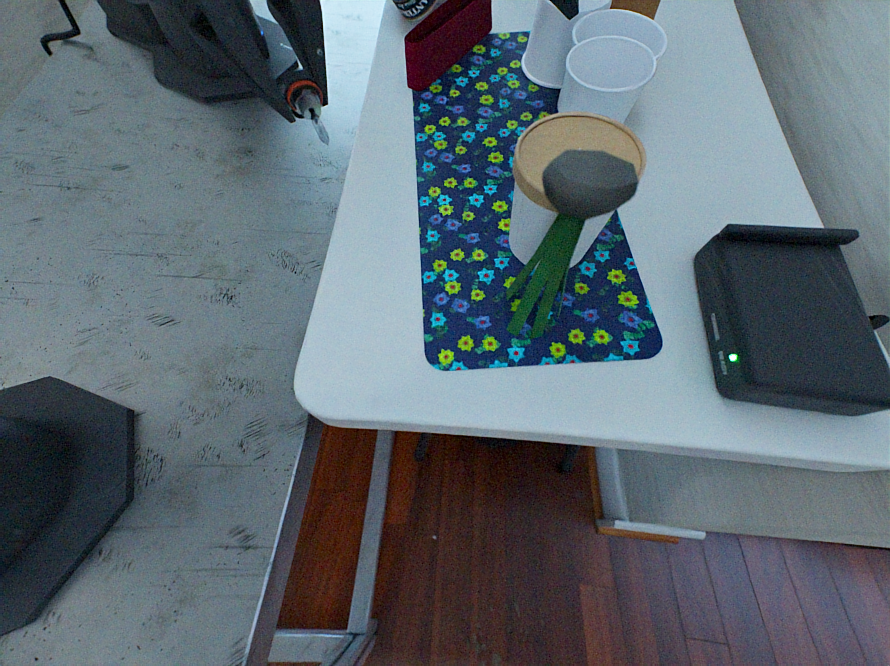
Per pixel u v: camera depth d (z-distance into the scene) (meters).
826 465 0.310
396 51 0.535
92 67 0.611
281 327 0.420
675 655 0.837
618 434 0.303
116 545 0.331
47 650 0.304
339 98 0.597
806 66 0.492
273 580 0.329
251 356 0.404
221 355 0.405
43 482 0.324
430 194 0.418
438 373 0.325
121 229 0.479
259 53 0.291
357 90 0.605
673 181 0.425
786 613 0.872
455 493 0.963
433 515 0.942
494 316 0.349
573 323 0.345
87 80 0.598
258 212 0.494
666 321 0.348
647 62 0.369
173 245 0.469
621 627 0.853
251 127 0.565
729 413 0.311
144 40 0.629
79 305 0.432
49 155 0.530
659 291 0.362
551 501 0.956
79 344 0.411
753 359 0.289
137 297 0.437
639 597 0.876
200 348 0.409
